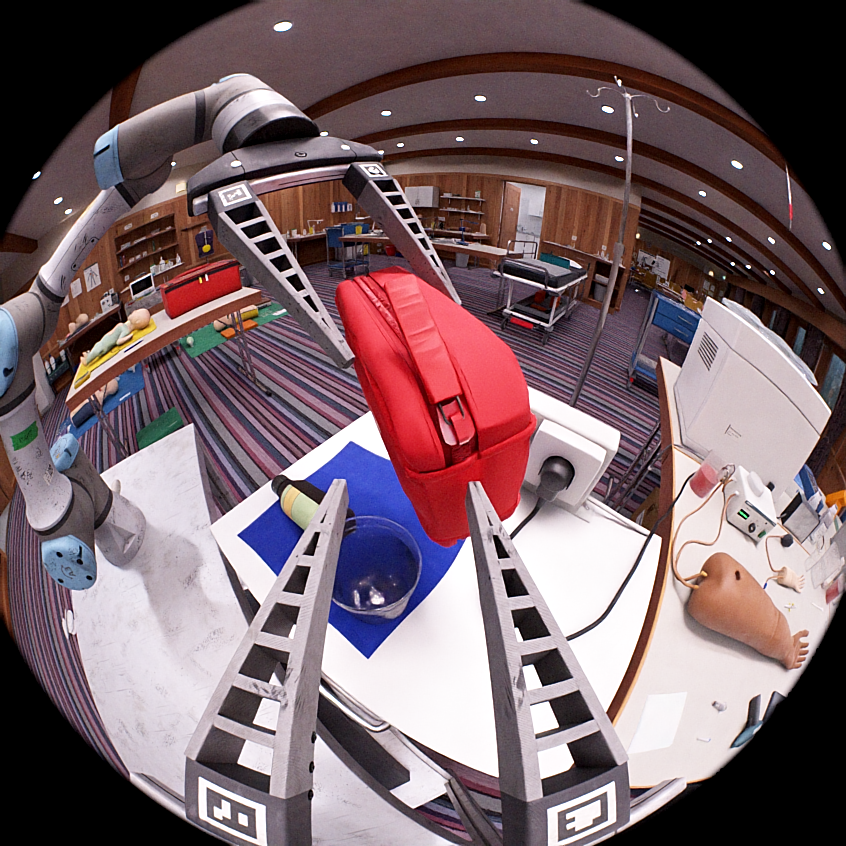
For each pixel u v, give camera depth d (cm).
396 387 9.0
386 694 19.2
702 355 53.4
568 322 333.0
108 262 206.9
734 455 42.6
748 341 30.5
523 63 65.4
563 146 260.7
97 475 23.9
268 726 16.1
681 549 33.7
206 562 31.0
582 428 29.6
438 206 539.0
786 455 27.5
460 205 509.8
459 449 9.2
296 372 210.0
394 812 8.7
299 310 10.8
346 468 40.4
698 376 54.1
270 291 11.0
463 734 15.8
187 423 162.3
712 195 135.7
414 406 8.7
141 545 29.6
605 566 29.1
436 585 28.5
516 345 260.0
